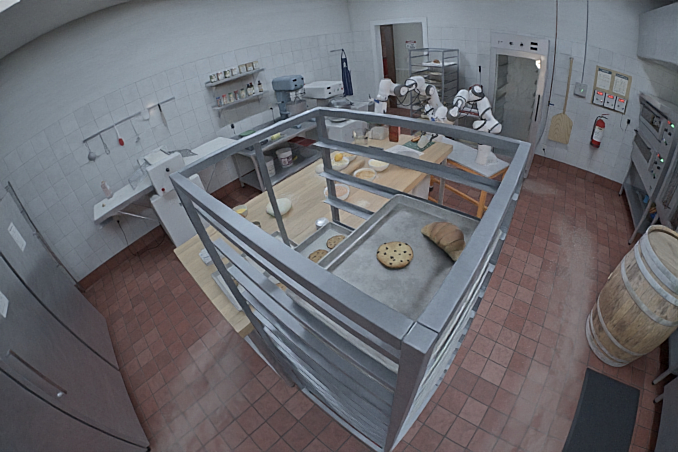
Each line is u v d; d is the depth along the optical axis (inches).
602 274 72.88
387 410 22.00
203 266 54.84
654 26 40.70
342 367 21.77
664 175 55.65
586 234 90.34
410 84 78.79
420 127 26.11
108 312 87.98
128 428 41.81
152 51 92.63
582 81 97.31
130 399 58.77
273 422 56.42
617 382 42.62
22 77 49.95
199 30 104.70
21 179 63.50
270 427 55.29
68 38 59.90
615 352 44.61
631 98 80.29
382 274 23.62
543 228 98.24
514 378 55.85
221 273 31.43
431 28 140.60
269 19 129.56
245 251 20.08
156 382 64.72
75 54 65.81
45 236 78.37
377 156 31.51
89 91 77.85
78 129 79.89
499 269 86.19
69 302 56.23
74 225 89.80
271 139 139.01
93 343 56.54
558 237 92.49
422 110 156.36
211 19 106.30
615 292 46.45
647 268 36.48
